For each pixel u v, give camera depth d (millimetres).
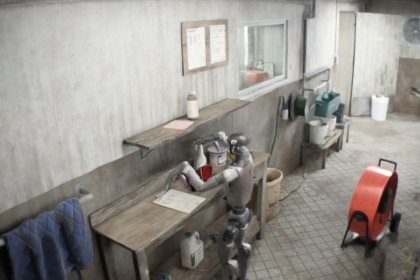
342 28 6525
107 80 2044
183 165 2337
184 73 2589
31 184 1738
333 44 5427
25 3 1449
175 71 2522
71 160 1932
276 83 3877
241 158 2287
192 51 2615
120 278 2415
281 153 4383
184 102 2670
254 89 3588
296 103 4243
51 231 1698
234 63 3138
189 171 2324
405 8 6490
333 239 3320
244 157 2306
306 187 4331
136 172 2382
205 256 2838
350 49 6554
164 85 2457
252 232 3187
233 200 2340
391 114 7095
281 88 4044
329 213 3759
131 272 2503
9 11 1458
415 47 6621
